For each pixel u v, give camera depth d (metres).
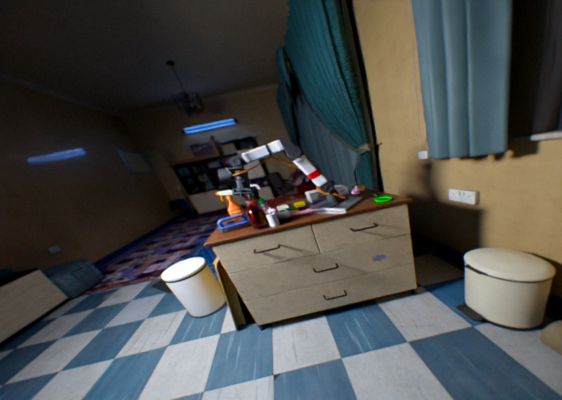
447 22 0.649
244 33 2.525
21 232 2.023
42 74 2.503
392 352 0.829
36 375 1.093
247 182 0.904
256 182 5.096
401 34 1.078
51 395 0.956
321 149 3.010
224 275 0.990
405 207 0.879
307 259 0.922
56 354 1.220
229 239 0.836
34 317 1.576
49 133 2.671
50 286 1.743
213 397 0.801
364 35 1.353
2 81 2.362
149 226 3.880
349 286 1.010
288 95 2.682
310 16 1.537
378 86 1.407
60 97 3.019
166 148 4.604
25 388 1.025
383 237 0.924
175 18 2.078
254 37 2.642
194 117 4.441
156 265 2.292
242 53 2.946
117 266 2.530
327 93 1.789
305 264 0.931
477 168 0.952
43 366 1.146
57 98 2.982
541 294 0.726
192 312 1.267
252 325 1.127
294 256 0.908
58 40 2.048
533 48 0.639
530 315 0.768
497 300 0.793
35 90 2.705
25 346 1.355
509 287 0.742
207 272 1.279
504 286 0.750
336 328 0.996
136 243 3.395
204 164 4.439
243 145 4.743
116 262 2.691
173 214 4.859
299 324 1.067
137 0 1.798
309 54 1.783
